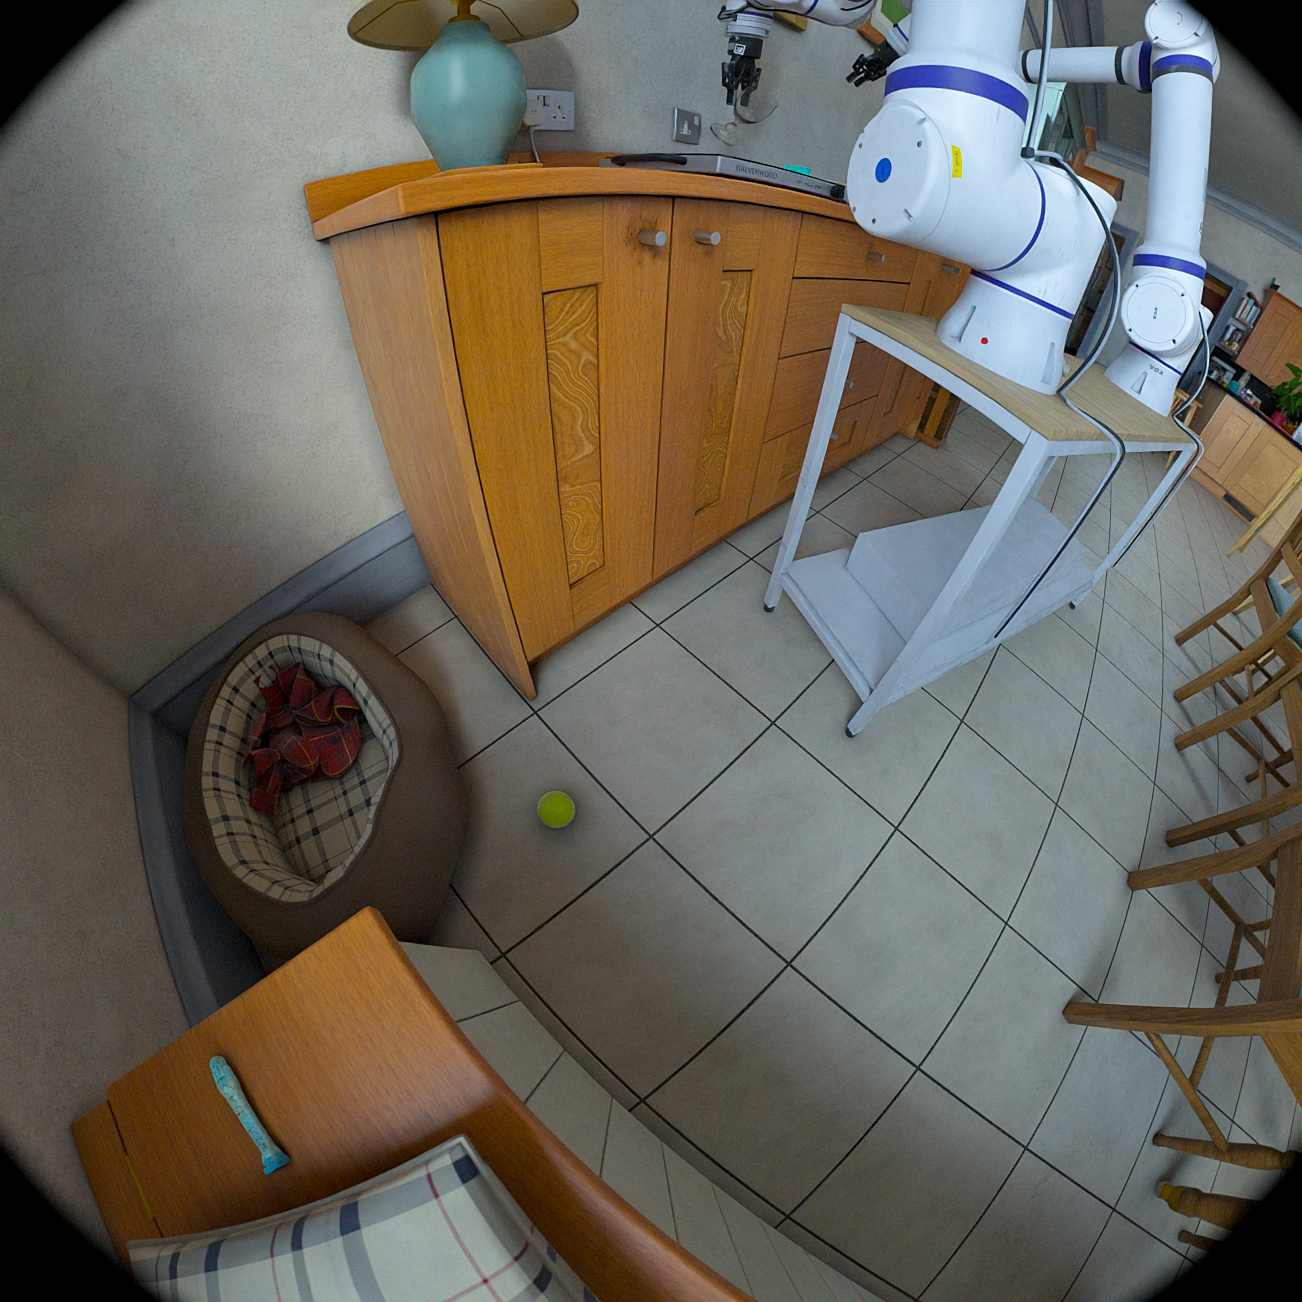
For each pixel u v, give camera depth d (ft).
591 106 1.855
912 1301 0.748
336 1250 0.296
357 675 2.553
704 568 3.931
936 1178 1.235
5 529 1.001
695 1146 1.504
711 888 2.427
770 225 1.803
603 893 2.389
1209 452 7.289
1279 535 6.246
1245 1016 0.700
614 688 3.207
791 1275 0.706
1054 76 1.250
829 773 2.871
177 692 2.296
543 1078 1.201
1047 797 2.695
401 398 1.855
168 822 1.804
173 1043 0.613
